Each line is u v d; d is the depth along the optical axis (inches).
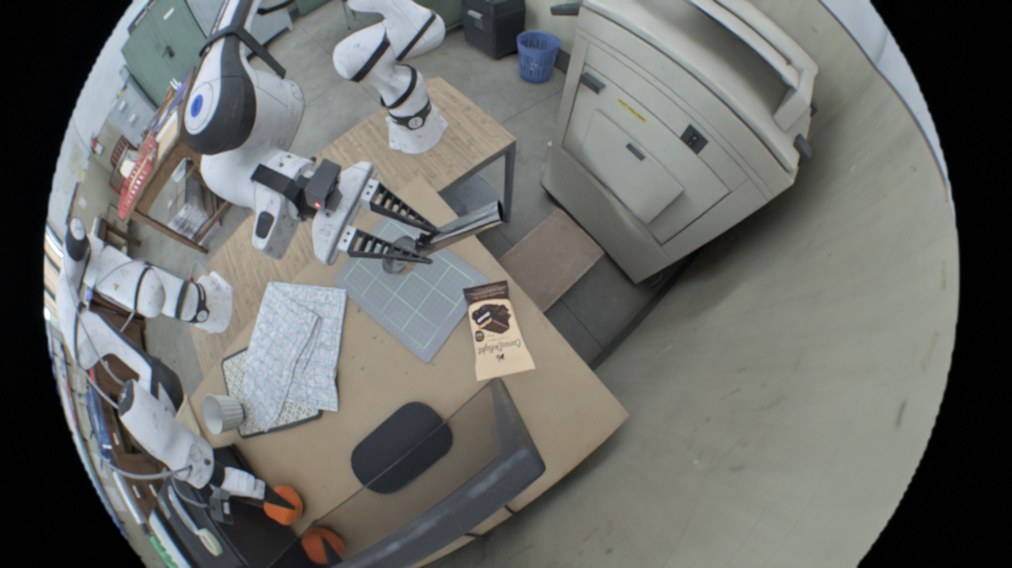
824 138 20.42
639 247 39.92
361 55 17.73
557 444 17.05
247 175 10.02
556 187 48.38
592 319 48.62
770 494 5.48
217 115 6.17
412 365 18.34
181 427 8.07
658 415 17.84
